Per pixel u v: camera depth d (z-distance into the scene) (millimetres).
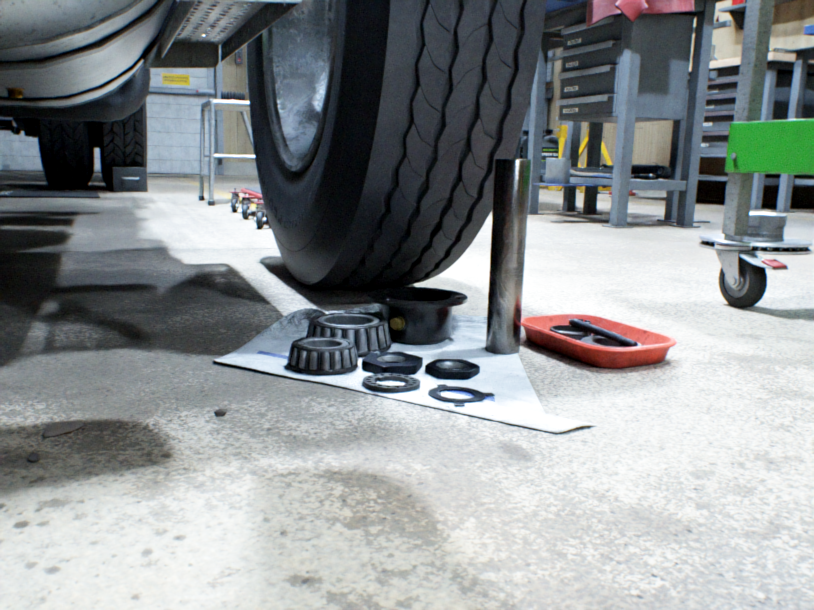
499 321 1001
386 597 447
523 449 682
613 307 1368
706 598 456
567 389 866
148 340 1037
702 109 3110
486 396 827
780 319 1301
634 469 644
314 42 1693
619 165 3033
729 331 1195
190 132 8755
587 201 3819
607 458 666
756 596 460
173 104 8634
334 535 518
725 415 791
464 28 1004
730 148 1379
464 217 1203
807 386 905
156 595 443
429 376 897
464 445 687
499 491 594
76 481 592
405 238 1219
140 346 1004
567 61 3347
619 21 3002
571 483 612
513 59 1062
